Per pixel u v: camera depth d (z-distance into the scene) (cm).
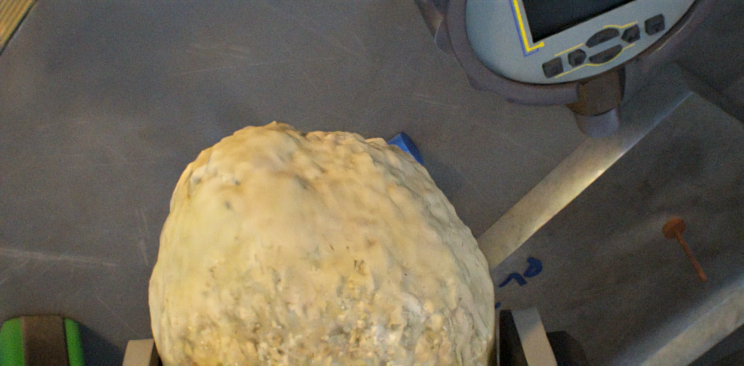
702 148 55.1
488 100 47.9
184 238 17.9
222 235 17.4
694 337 69.0
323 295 17.1
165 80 41.8
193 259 17.6
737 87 52.2
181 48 40.8
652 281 63.7
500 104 48.3
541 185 53.1
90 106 41.6
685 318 68.5
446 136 48.9
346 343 17.3
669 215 58.9
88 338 52.6
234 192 17.6
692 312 68.2
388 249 17.7
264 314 17.1
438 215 19.2
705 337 68.4
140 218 47.2
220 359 17.4
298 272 17.0
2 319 49.7
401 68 44.9
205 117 43.8
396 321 17.4
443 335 17.8
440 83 46.2
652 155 54.3
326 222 17.5
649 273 62.9
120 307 51.5
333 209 17.8
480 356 18.6
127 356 19.6
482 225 54.8
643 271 62.6
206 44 41.0
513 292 60.2
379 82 45.1
